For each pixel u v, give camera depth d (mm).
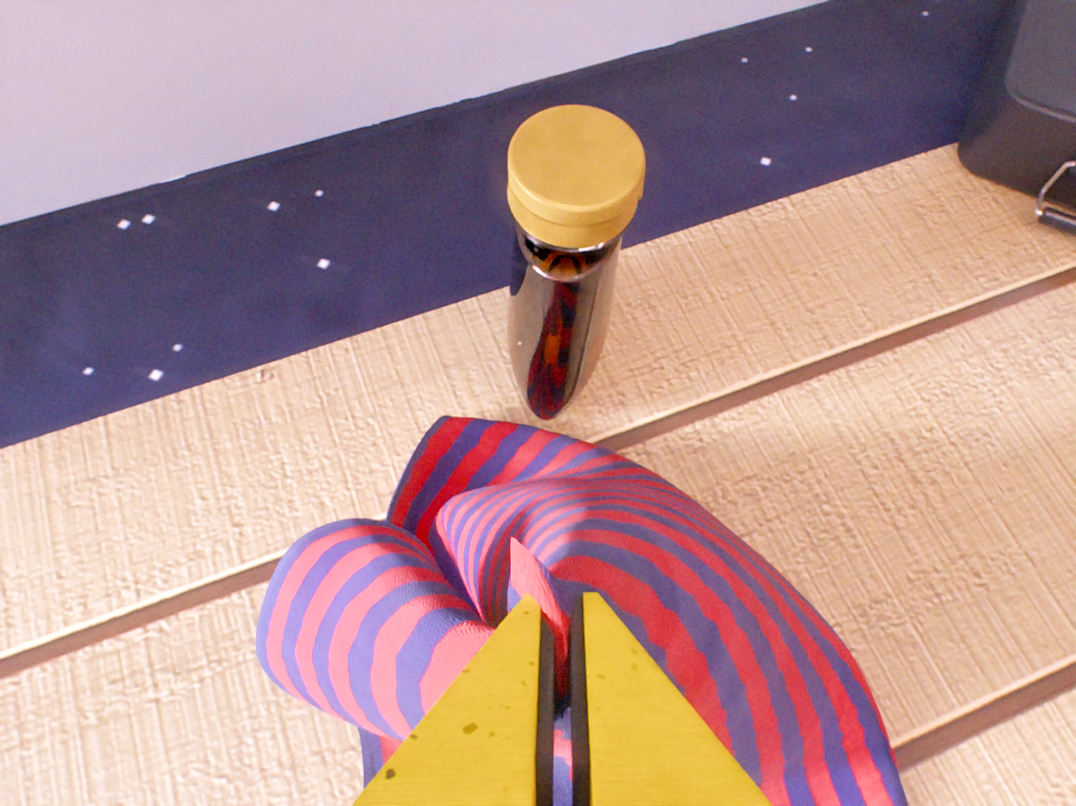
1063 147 394
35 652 314
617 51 460
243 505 342
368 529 205
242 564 331
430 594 158
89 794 293
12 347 373
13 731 301
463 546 271
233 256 398
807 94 457
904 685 317
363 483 347
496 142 435
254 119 405
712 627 178
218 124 399
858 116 451
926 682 318
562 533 159
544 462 341
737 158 435
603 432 361
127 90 364
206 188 416
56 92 352
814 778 294
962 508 350
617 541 158
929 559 340
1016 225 419
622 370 375
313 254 400
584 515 176
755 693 213
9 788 293
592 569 134
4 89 342
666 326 386
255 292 389
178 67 364
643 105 450
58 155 380
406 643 150
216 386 366
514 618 115
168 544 334
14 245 397
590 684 101
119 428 355
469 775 86
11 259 394
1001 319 393
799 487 352
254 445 354
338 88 408
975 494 353
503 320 385
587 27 436
